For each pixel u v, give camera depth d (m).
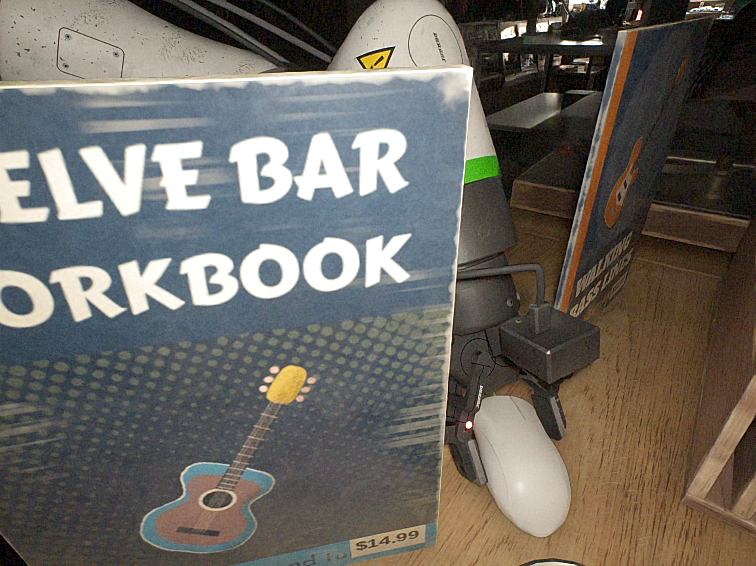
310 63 6.130
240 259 0.169
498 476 0.327
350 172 0.159
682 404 0.416
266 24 0.391
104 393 0.190
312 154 0.153
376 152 0.157
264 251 0.169
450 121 0.156
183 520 0.244
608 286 0.517
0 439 0.192
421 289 0.192
